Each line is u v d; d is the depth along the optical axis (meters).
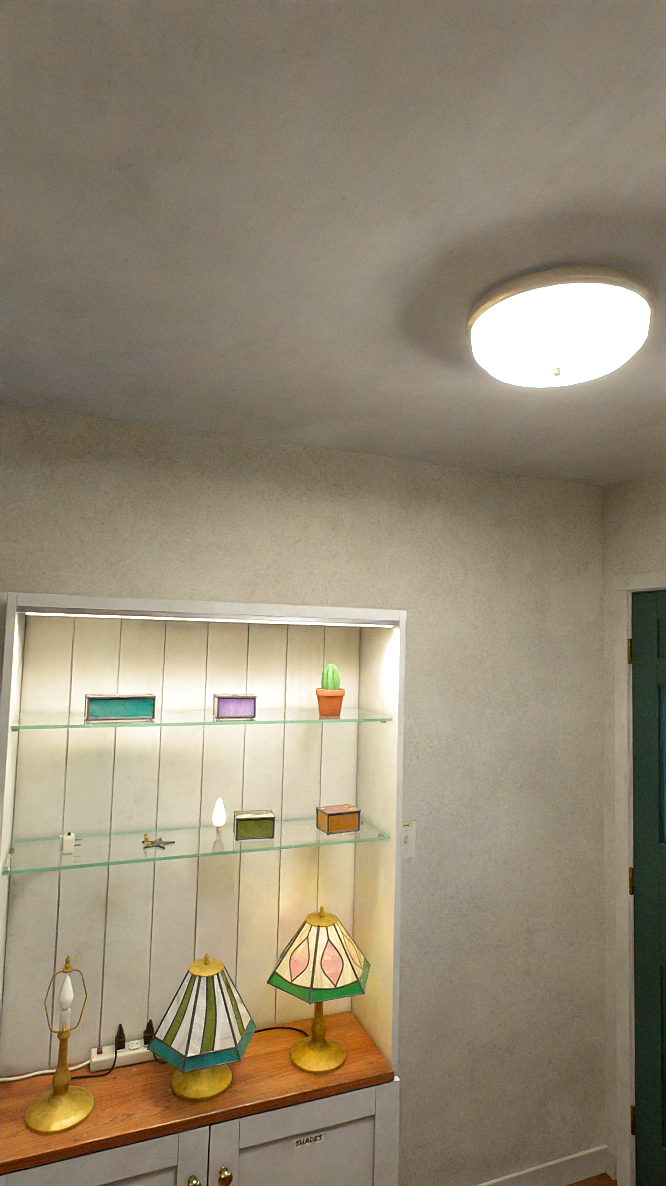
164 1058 1.568
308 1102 1.626
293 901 1.938
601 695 2.429
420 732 2.152
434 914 2.131
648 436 1.888
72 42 0.674
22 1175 1.396
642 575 2.277
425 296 1.153
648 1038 2.171
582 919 2.339
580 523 2.442
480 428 1.857
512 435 1.912
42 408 1.789
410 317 1.230
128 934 1.770
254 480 2.000
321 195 0.897
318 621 1.733
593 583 2.447
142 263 1.074
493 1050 2.179
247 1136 1.569
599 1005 2.343
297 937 1.756
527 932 2.253
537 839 2.291
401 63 0.689
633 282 1.041
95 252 1.046
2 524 1.744
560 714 2.358
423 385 1.556
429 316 1.224
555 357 1.134
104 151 0.826
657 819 2.183
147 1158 1.486
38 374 1.552
